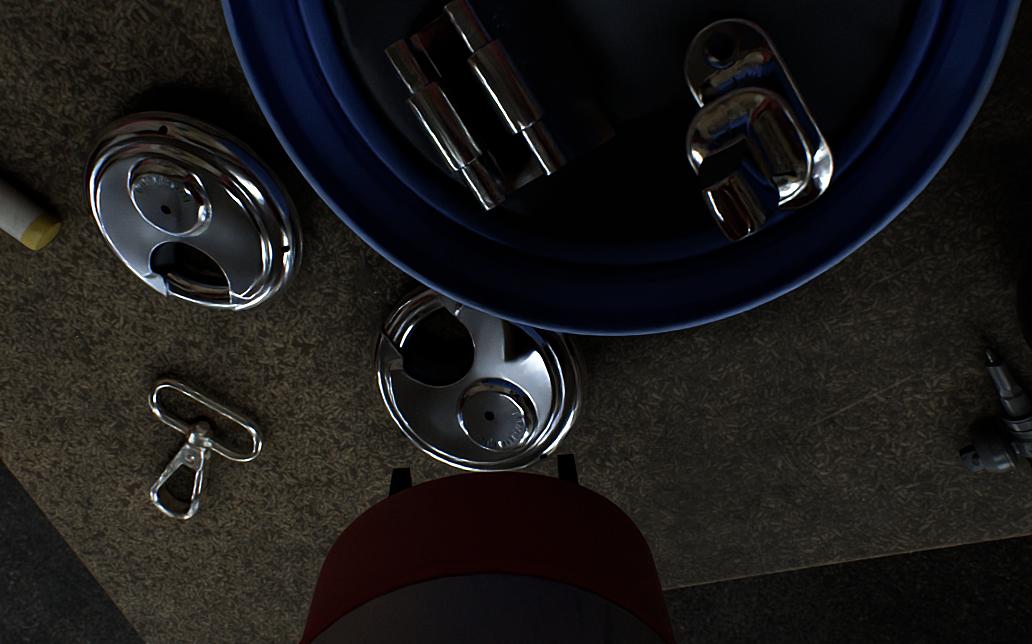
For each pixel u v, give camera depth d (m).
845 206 0.249
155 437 0.366
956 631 1.461
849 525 0.320
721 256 0.271
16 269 0.339
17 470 0.389
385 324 0.304
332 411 0.342
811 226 0.255
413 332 0.303
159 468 0.373
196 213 0.281
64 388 0.363
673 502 0.330
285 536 0.378
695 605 1.546
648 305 0.271
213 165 0.276
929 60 0.236
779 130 0.208
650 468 0.325
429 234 0.279
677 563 0.343
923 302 0.277
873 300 0.279
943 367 0.285
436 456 0.314
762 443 0.311
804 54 0.247
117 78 0.295
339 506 0.364
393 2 0.262
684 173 0.269
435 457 0.314
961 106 0.223
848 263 0.275
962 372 0.285
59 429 0.374
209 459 0.366
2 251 0.337
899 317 0.280
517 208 0.286
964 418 0.292
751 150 0.189
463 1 0.222
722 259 0.271
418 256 0.273
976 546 1.380
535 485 0.208
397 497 0.212
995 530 0.309
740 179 0.176
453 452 0.308
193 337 0.338
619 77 0.258
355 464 0.352
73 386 0.361
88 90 0.299
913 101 0.240
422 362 0.307
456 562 0.163
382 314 0.317
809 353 0.292
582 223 0.284
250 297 0.304
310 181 0.259
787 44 0.246
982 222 0.262
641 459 0.324
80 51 0.293
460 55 0.263
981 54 0.220
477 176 0.236
